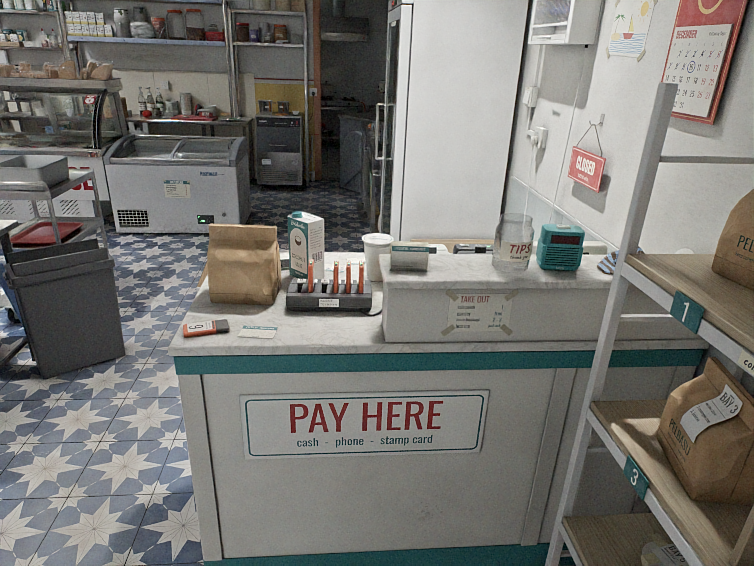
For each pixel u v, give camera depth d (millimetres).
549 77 2317
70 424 2296
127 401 2456
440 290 1211
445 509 1496
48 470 2048
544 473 1461
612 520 1347
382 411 1331
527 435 1410
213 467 1365
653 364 1336
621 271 1075
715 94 1298
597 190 1847
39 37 5791
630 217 1042
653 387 1379
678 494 955
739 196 1246
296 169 6031
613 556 1250
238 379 1263
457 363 1285
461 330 1259
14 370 2651
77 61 5883
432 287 1167
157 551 1740
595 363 1180
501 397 1351
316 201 5756
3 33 5636
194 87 6120
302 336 1269
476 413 1359
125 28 5591
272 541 1491
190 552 1741
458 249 1547
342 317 1365
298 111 6042
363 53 8787
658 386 1379
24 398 2449
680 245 1455
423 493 1464
